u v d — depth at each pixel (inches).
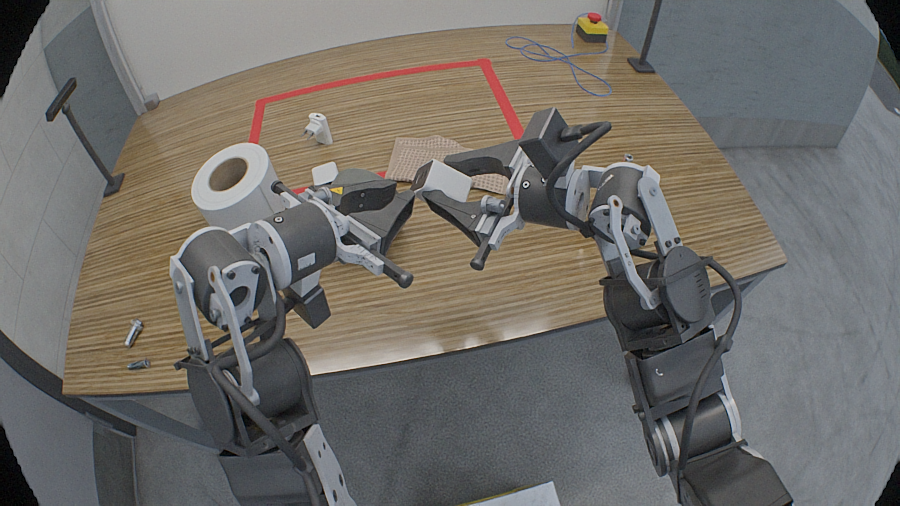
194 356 9.68
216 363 8.73
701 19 49.75
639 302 12.69
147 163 32.31
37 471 19.34
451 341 23.30
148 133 34.98
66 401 32.51
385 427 50.61
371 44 40.50
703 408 12.03
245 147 26.19
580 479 46.49
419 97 34.85
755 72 59.70
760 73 59.91
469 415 51.49
